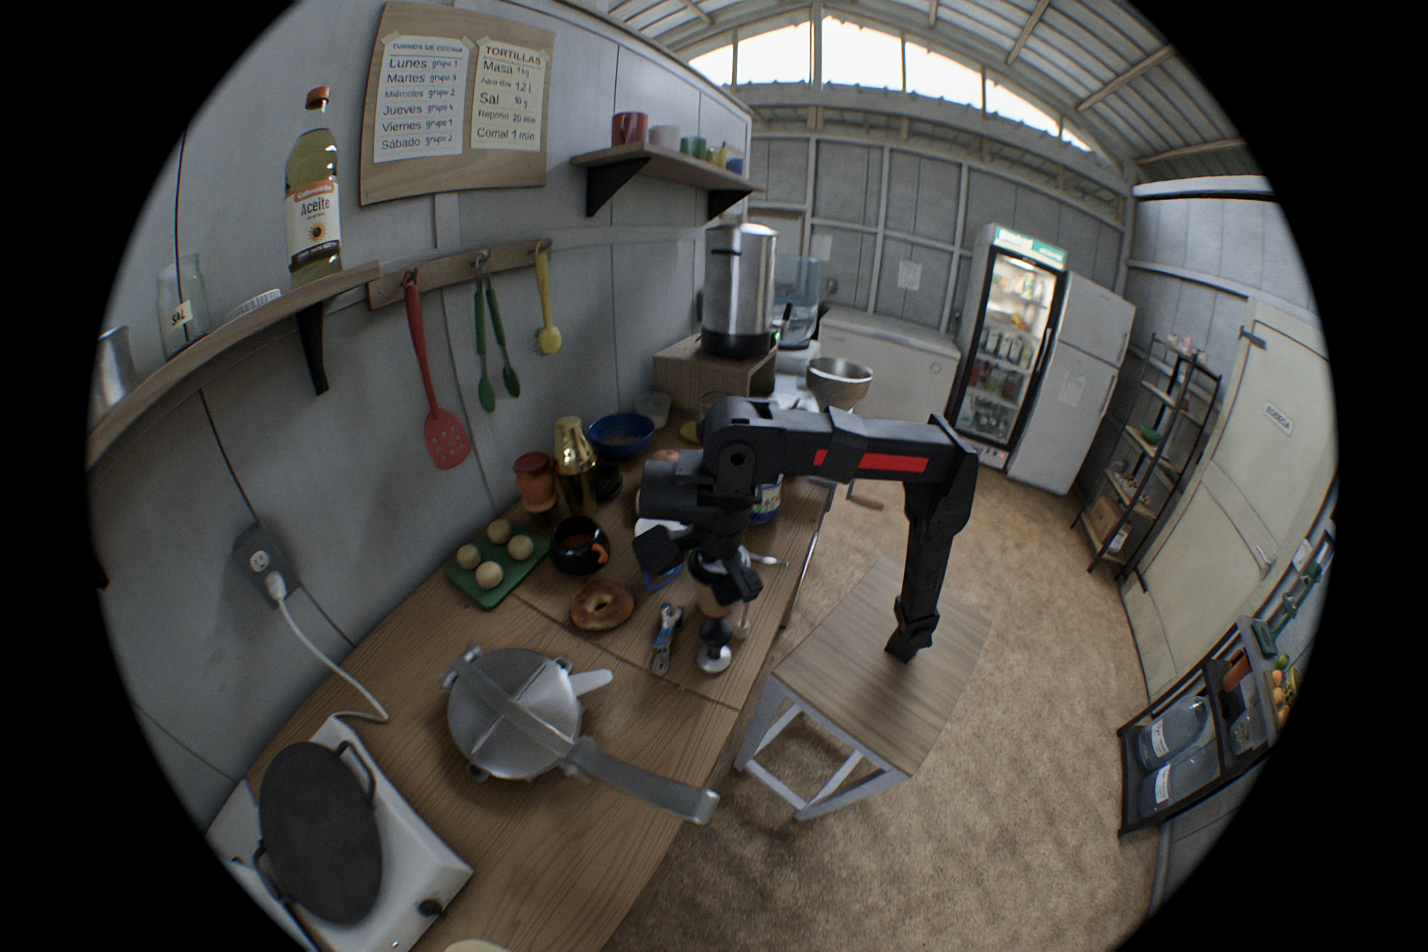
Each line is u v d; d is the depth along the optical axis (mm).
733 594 446
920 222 2448
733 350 1067
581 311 852
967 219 2234
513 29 292
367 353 407
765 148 2607
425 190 374
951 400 2688
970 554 1876
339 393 377
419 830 208
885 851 718
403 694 396
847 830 811
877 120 2575
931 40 1326
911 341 2445
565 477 691
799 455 346
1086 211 1547
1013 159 2196
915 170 2204
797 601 1663
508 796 318
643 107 714
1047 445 2216
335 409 377
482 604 563
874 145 2206
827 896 611
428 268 438
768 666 1390
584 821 312
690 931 524
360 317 374
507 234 575
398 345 457
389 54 154
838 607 696
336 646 400
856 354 2690
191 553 138
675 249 1129
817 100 2122
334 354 351
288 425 302
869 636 636
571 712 403
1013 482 2503
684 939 496
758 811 901
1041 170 2084
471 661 439
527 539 660
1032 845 534
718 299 1002
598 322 923
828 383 741
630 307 1025
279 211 172
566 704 410
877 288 2937
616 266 907
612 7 1410
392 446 496
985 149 1789
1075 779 683
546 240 643
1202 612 626
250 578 226
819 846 774
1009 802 734
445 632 511
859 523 2107
